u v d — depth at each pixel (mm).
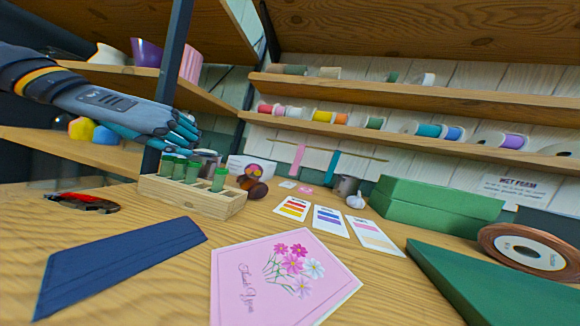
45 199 183
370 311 121
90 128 582
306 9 388
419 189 336
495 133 377
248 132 659
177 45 297
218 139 694
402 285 156
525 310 151
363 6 353
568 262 200
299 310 110
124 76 347
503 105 360
